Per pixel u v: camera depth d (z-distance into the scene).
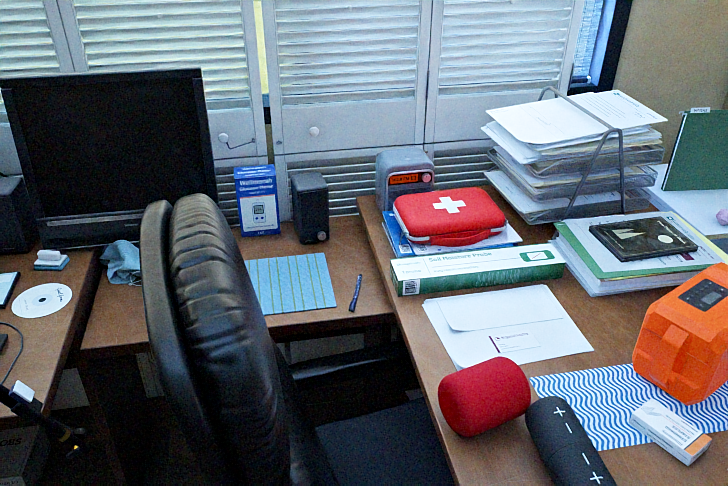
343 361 1.392
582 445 0.916
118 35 1.443
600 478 0.868
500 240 1.451
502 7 1.573
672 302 1.051
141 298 1.428
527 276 1.376
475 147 1.766
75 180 1.411
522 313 1.288
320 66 1.563
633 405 1.082
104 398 1.485
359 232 1.670
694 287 1.108
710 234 1.555
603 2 1.743
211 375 0.661
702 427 1.041
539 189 1.478
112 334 1.324
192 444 0.670
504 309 1.298
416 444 1.264
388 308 1.399
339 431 1.309
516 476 0.961
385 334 1.632
